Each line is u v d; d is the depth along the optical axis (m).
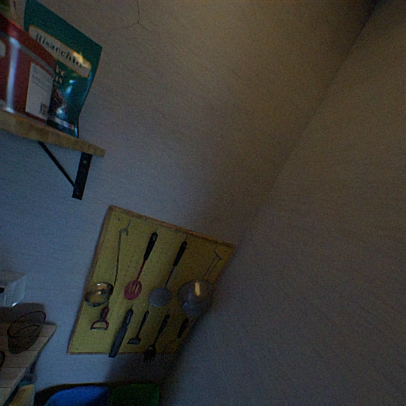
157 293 0.544
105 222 0.423
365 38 0.403
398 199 0.242
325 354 0.257
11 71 0.170
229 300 0.537
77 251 0.459
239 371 0.399
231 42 0.365
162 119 0.388
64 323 0.541
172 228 0.479
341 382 0.230
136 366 0.727
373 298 0.230
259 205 0.559
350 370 0.226
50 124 0.276
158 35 0.330
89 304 0.400
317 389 0.251
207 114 0.409
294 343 0.305
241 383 0.381
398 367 0.191
